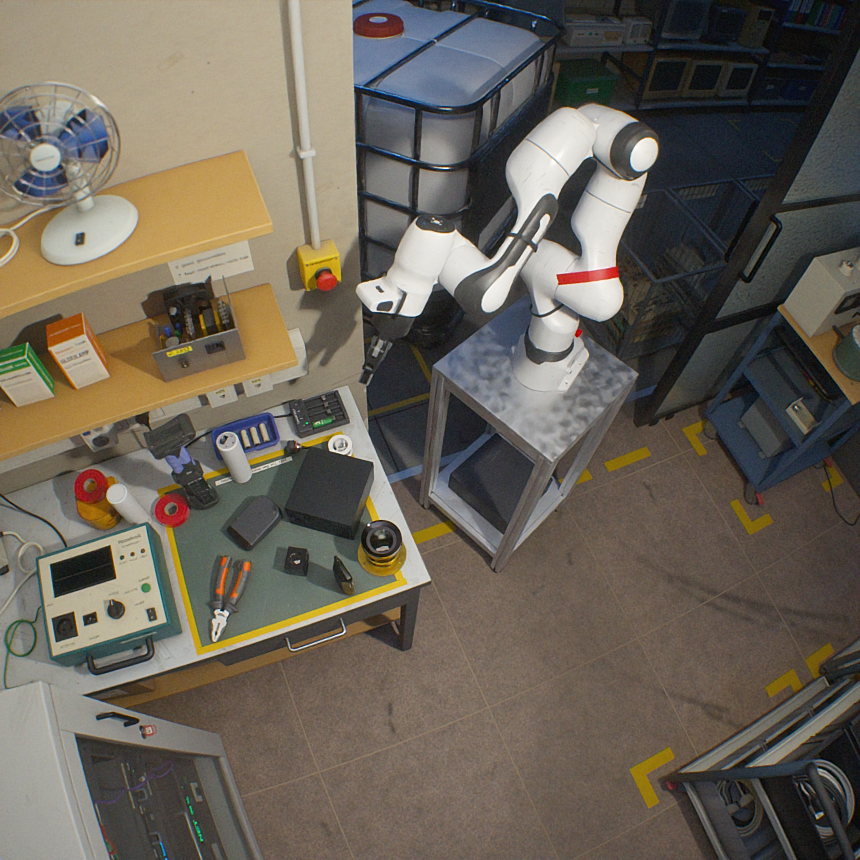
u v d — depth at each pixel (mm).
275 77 823
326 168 1004
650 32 3516
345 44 818
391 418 2518
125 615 1122
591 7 3544
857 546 2287
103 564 1172
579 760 1851
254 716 1883
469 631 2077
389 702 1936
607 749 1870
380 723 1898
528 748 1871
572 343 1455
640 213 3336
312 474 1325
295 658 1997
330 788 1776
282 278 1180
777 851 1511
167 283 1070
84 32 636
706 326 1985
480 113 1804
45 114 629
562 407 1525
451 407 2560
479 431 2505
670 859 1661
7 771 714
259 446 1422
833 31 3622
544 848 1693
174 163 875
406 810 1751
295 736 1858
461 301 1072
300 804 1741
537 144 1007
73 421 983
